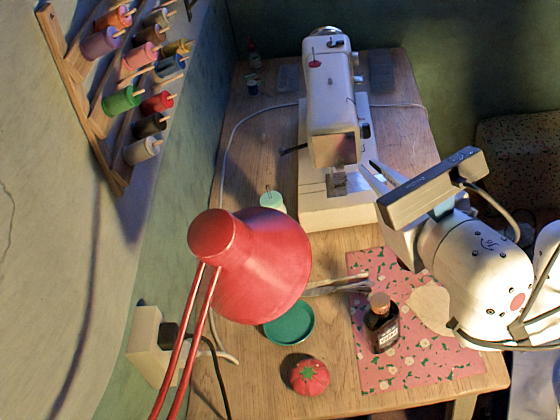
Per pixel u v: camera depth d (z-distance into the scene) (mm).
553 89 2071
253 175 1194
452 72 1903
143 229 722
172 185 893
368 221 1073
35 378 445
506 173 1914
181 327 455
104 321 542
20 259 423
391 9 1692
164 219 825
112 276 584
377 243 1048
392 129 1344
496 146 1894
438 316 915
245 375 804
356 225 1084
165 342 612
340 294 950
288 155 1253
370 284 955
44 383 454
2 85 419
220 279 496
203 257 460
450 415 938
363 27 1710
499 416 1221
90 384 510
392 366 838
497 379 823
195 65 1144
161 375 625
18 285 421
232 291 502
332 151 963
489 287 457
